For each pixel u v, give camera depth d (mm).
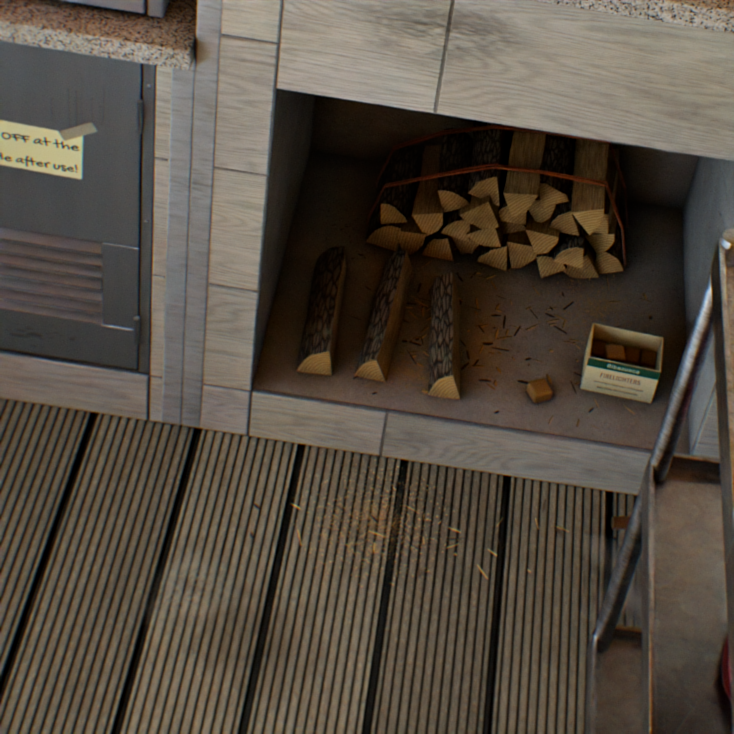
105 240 2224
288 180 2453
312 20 1965
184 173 2132
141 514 2323
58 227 2215
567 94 2007
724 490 1430
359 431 2430
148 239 2219
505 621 2276
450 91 2017
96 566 2248
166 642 2174
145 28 1992
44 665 2124
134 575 2246
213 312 2294
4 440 2388
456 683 2189
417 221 2614
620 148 2769
